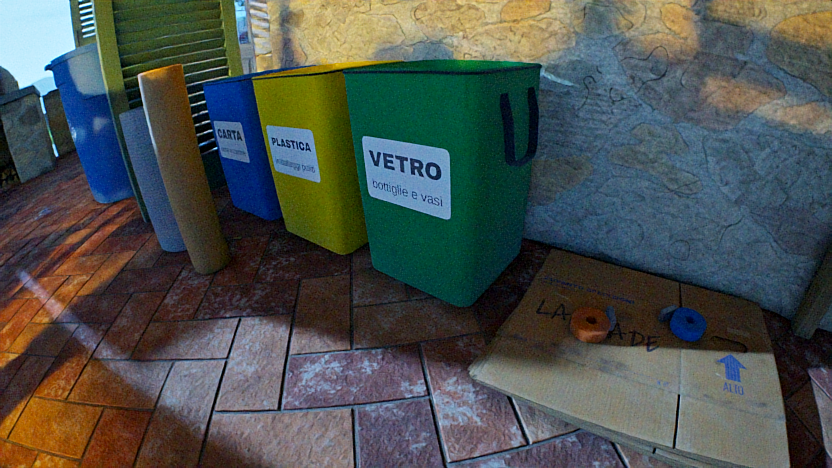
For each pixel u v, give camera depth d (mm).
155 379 608
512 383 563
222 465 462
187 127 798
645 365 554
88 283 906
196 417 540
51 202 1700
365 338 739
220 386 614
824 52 387
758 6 450
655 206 784
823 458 300
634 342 608
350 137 909
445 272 789
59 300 816
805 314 539
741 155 603
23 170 2384
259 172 1156
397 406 587
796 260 579
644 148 748
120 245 1134
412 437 529
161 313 800
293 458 489
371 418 565
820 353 495
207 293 881
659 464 420
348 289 892
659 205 777
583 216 922
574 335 644
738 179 625
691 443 398
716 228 699
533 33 794
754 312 611
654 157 741
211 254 942
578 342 629
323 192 945
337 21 1139
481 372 590
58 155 3379
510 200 817
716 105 601
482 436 523
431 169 688
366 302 845
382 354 699
